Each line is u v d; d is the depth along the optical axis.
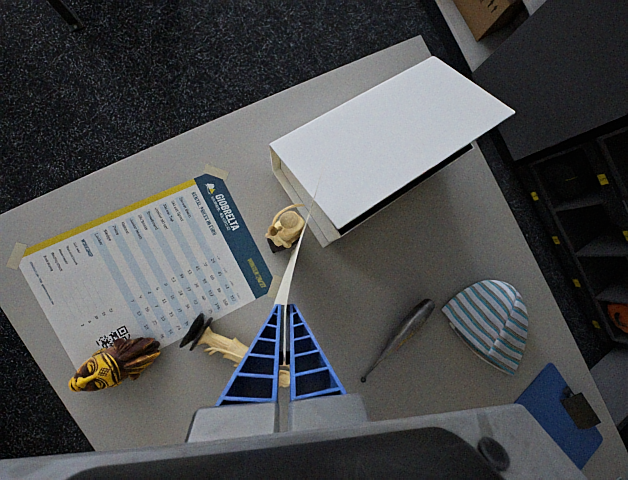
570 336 0.461
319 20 1.165
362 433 0.053
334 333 0.372
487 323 0.396
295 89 0.375
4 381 0.871
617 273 1.319
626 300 1.165
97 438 0.307
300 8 1.148
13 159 0.903
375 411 0.380
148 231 0.328
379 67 0.404
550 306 0.454
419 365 0.398
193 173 0.342
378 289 0.389
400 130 0.271
